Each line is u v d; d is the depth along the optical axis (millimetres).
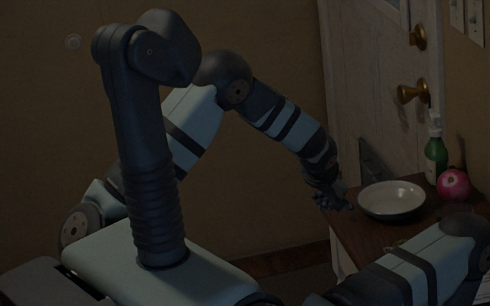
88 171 3166
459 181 1996
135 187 1113
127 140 1089
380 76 2637
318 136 1515
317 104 3259
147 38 1043
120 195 1339
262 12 3079
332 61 3112
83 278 1194
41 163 3116
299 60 3177
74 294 1090
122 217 1341
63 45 2971
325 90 3215
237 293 1106
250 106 1397
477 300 1697
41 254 3252
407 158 2547
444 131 2224
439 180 2021
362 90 2839
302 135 1490
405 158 2564
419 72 2320
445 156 2068
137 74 1063
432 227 1203
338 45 2999
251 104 1396
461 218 1196
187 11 3020
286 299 3163
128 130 1082
